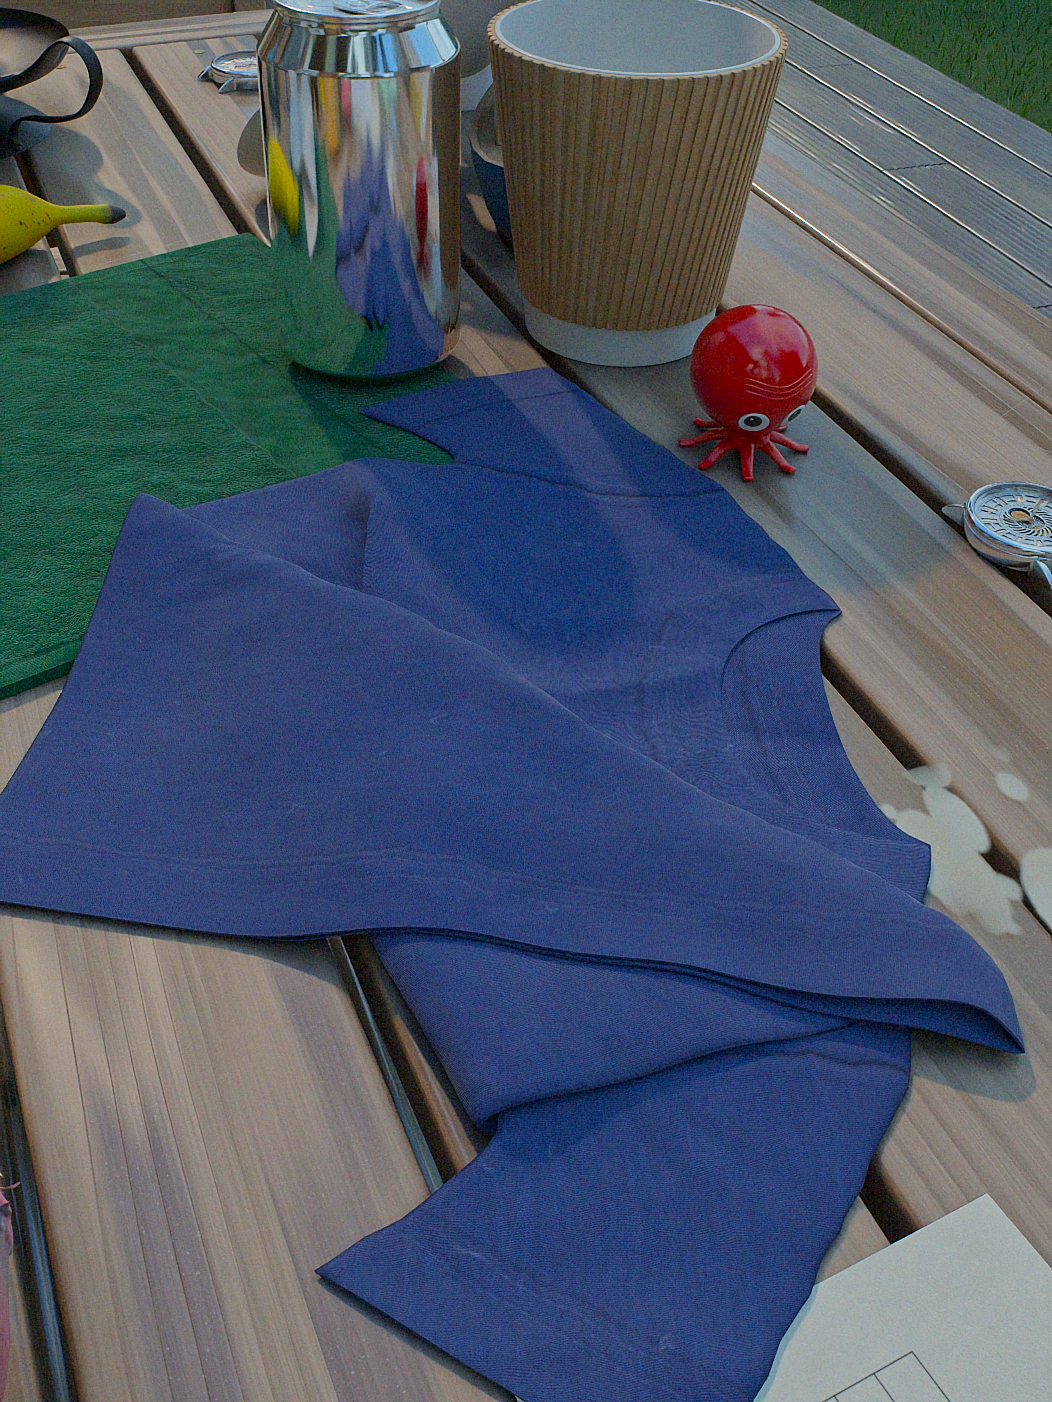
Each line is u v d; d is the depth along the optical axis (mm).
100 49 850
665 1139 302
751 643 431
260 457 497
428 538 452
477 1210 289
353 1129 306
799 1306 276
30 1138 303
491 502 477
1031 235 2538
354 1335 272
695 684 414
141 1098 310
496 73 512
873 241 658
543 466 492
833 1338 273
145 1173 296
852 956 330
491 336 578
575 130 496
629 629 433
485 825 354
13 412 517
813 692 415
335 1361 268
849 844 367
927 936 331
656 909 337
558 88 488
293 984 334
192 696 400
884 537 477
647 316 545
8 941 341
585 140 497
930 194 2662
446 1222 287
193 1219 289
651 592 447
